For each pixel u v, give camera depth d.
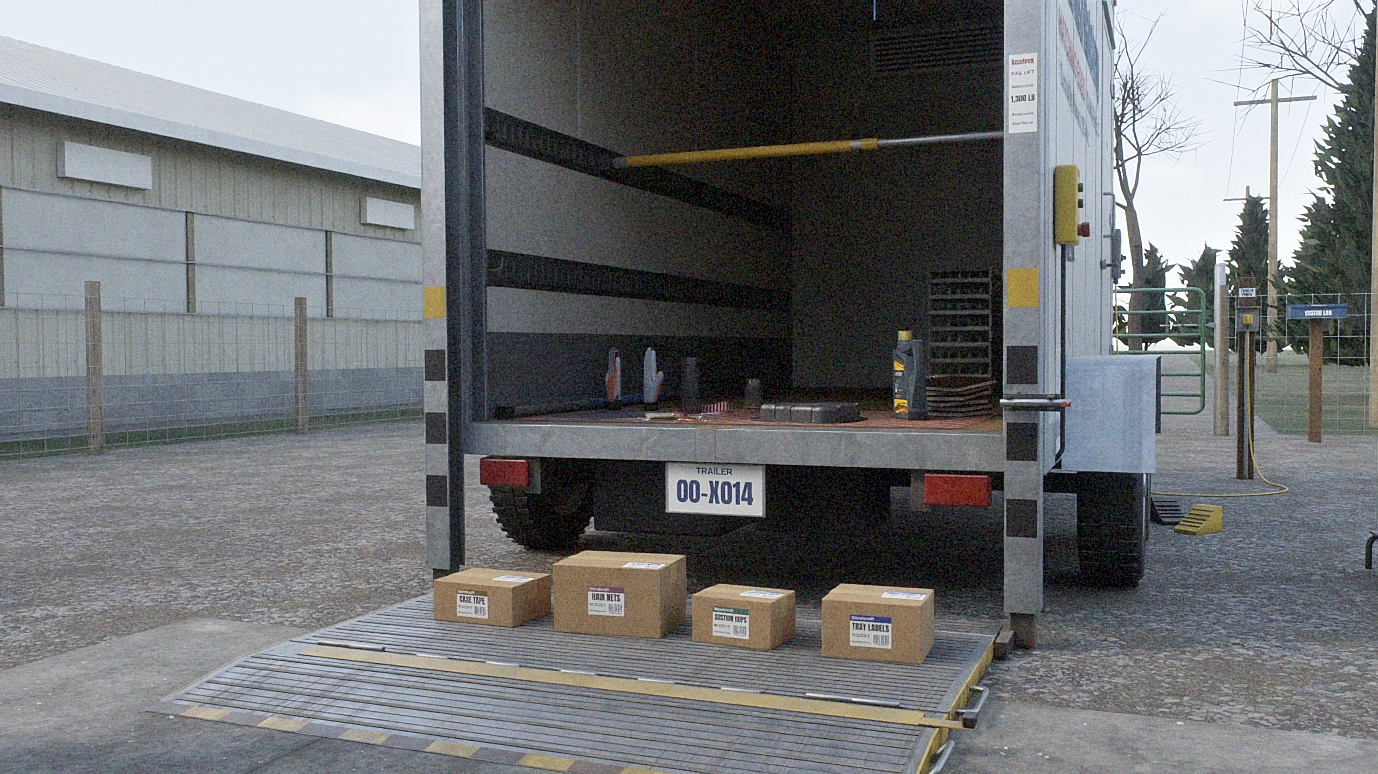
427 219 3.713
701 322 5.814
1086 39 4.498
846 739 2.256
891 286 6.946
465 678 2.668
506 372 4.113
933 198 6.836
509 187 4.129
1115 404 3.597
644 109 5.174
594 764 2.226
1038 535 3.042
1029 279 3.029
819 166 7.086
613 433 3.593
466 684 2.625
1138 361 3.635
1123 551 3.688
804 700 2.463
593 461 3.850
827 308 7.097
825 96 7.058
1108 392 3.619
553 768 2.221
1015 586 3.068
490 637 3.040
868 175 6.976
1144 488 3.883
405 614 3.318
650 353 4.450
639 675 2.681
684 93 5.594
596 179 4.749
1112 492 3.640
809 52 7.086
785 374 7.067
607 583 3.058
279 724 2.485
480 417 3.892
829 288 7.088
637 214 5.114
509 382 4.132
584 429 3.630
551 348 4.409
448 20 3.754
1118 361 3.657
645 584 3.027
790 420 3.719
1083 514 3.680
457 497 3.787
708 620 2.970
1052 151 3.296
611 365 4.518
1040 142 3.008
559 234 4.467
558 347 4.459
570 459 3.900
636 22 5.091
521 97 4.201
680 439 3.510
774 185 6.853
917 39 6.771
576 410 4.563
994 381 3.988
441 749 2.326
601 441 3.609
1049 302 3.246
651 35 5.237
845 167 7.026
